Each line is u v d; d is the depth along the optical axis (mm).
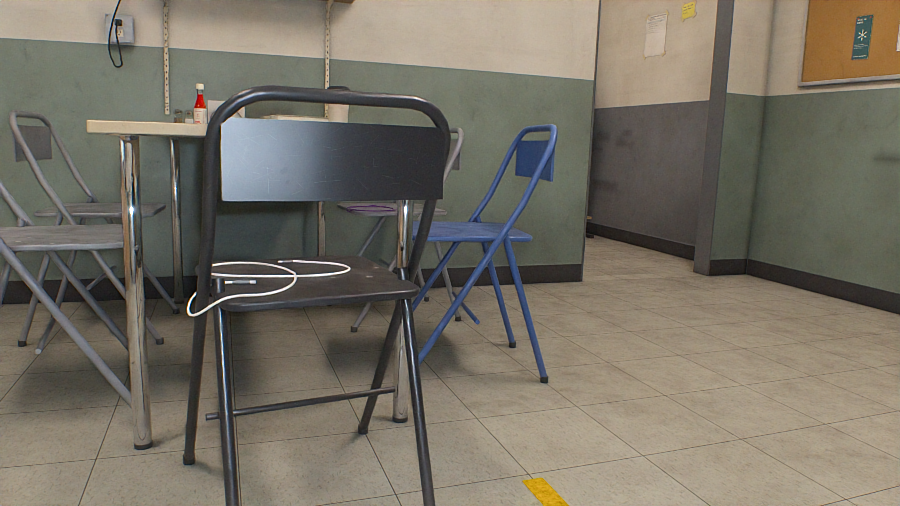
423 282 2904
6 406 1613
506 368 2068
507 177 3254
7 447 1399
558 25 3210
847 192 3228
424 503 1158
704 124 4213
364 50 2911
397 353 1602
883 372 2130
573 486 1346
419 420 1173
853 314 2949
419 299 2221
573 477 1384
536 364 2117
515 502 1277
